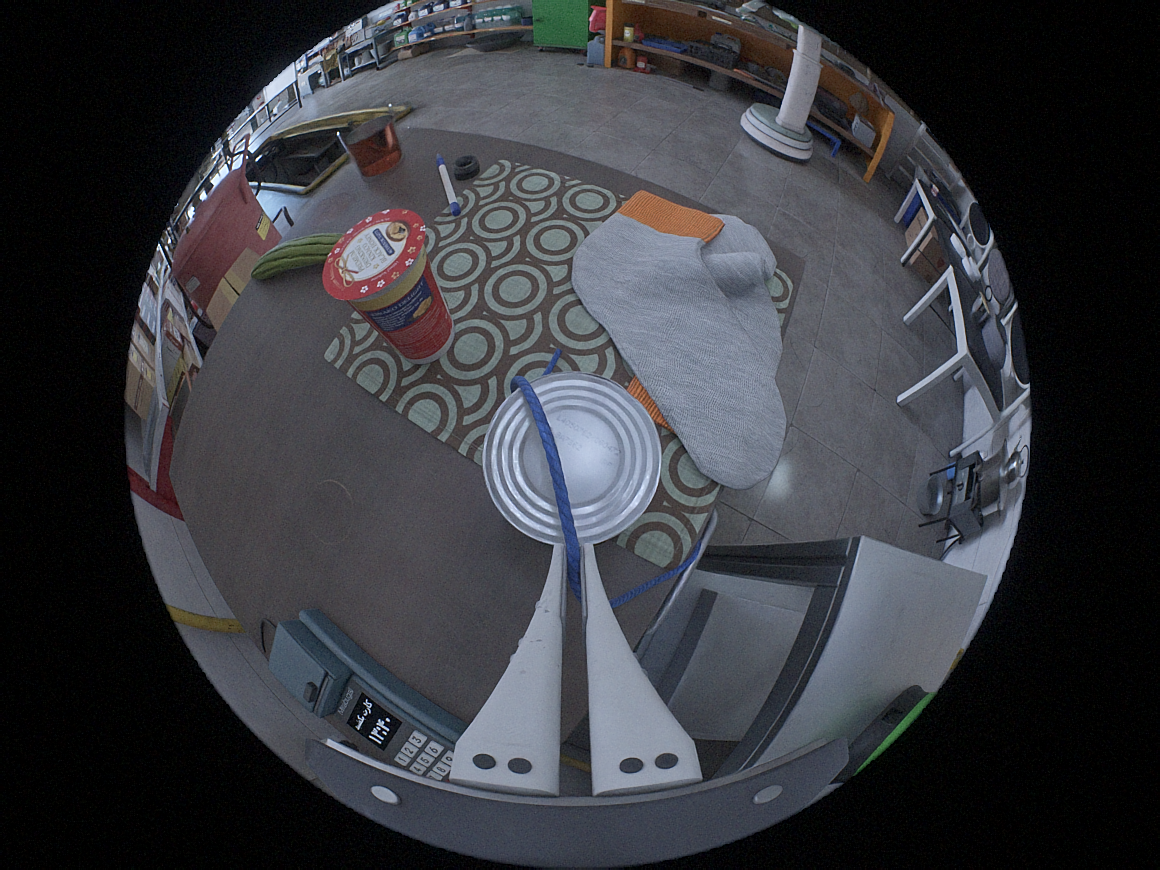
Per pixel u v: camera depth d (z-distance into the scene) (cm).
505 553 25.4
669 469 26.8
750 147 143.9
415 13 131.9
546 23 152.7
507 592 24.6
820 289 116.9
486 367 29.2
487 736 5.5
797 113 114.8
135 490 17.2
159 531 25.1
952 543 78.3
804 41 53.7
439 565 25.1
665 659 70.9
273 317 31.8
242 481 26.4
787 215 128.2
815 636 22.5
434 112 156.4
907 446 99.2
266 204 143.8
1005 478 40.8
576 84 162.6
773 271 31.5
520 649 8.5
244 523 25.2
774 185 134.4
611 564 25.2
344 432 28.0
